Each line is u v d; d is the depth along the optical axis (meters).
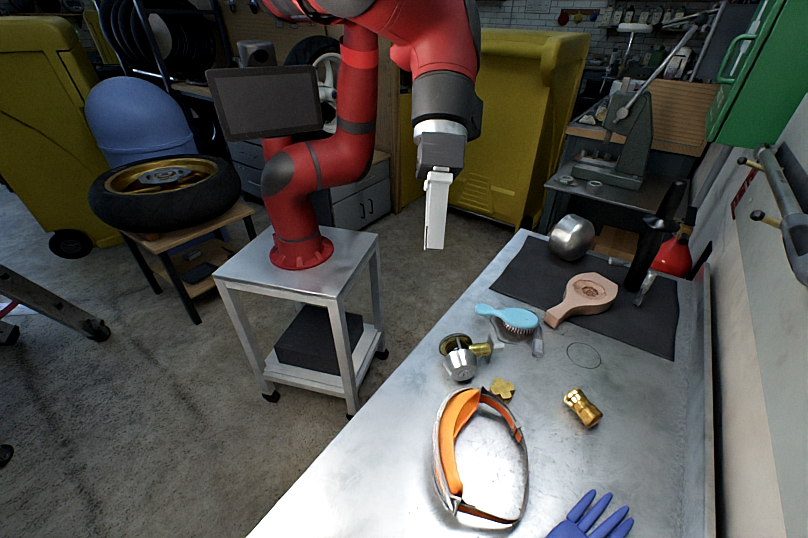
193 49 3.049
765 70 0.640
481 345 0.612
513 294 0.785
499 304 0.762
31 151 1.946
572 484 0.471
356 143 0.929
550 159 2.480
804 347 0.329
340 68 0.818
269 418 1.427
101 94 1.752
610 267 0.880
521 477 0.477
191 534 1.107
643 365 0.637
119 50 2.822
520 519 0.437
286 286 1.029
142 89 1.828
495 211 2.532
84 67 2.046
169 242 1.575
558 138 2.405
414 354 0.644
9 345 1.697
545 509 0.446
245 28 2.786
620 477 0.480
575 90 2.270
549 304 0.761
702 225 1.105
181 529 1.117
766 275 0.462
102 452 1.303
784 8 0.594
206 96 2.526
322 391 1.325
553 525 0.433
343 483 0.465
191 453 1.307
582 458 0.499
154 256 2.328
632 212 1.925
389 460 0.491
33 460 1.274
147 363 1.631
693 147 1.630
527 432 0.529
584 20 4.776
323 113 2.641
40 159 1.982
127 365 1.619
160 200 1.466
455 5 0.409
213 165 1.781
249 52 0.797
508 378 0.607
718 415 0.516
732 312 0.615
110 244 2.348
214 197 1.599
